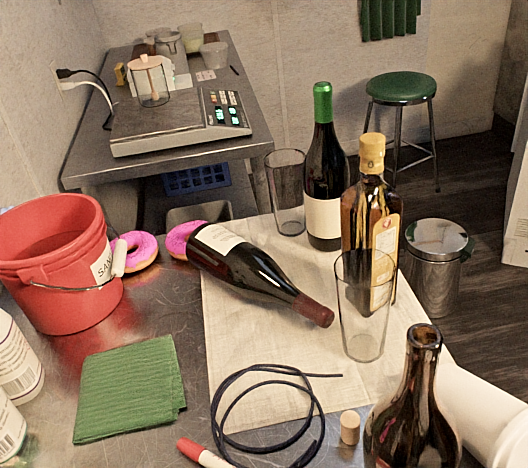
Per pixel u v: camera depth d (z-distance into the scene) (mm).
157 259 922
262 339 732
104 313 802
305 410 627
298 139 2907
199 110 1428
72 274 725
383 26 2561
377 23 2513
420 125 2989
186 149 1366
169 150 1373
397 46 2671
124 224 2083
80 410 657
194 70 1948
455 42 2713
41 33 1464
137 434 627
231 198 2277
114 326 791
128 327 785
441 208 2463
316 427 607
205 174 2314
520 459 504
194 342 744
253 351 715
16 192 1080
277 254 892
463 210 2428
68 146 1516
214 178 2330
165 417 634
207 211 2103
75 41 1849
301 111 2804
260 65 2608
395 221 646
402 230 2353
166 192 2332
